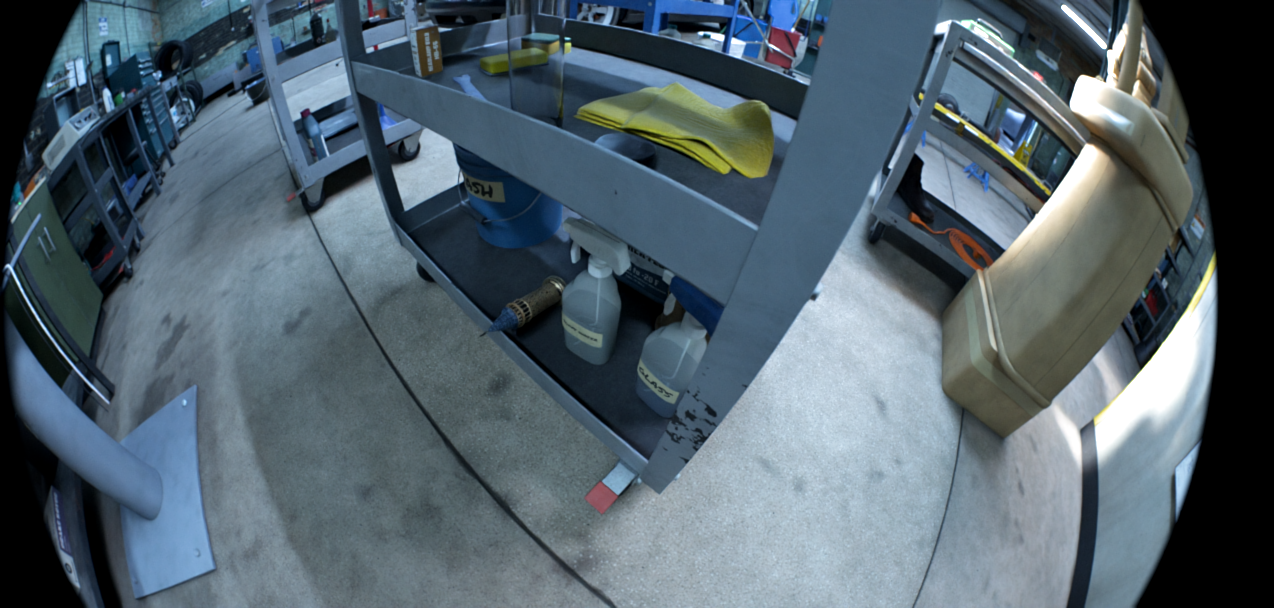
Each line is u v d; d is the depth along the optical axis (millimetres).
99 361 464
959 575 436
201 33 2509
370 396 690
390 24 889
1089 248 316
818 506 601
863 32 93
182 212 1134
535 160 281
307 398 659
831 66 110
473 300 711
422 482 592
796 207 158
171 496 370
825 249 158
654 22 1186
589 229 473
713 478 645
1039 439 632
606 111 396
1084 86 237
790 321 195
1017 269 616
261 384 653
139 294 738
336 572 440
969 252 1041
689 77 569
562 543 552
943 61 640
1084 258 334
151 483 330
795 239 167
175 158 1775
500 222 757
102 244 814
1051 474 534
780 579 510
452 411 695
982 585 395
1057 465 548
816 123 129
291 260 935
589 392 603
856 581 487
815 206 150
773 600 484
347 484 559
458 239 826
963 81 5263
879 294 1016
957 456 647
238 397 615
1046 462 569
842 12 93
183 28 2063
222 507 432
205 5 2195
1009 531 466
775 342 210
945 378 785
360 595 424
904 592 448
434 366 758
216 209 1134
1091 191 303
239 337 725
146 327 654
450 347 793
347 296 861
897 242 1233
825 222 151
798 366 823
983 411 689
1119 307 245
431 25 488
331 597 404
